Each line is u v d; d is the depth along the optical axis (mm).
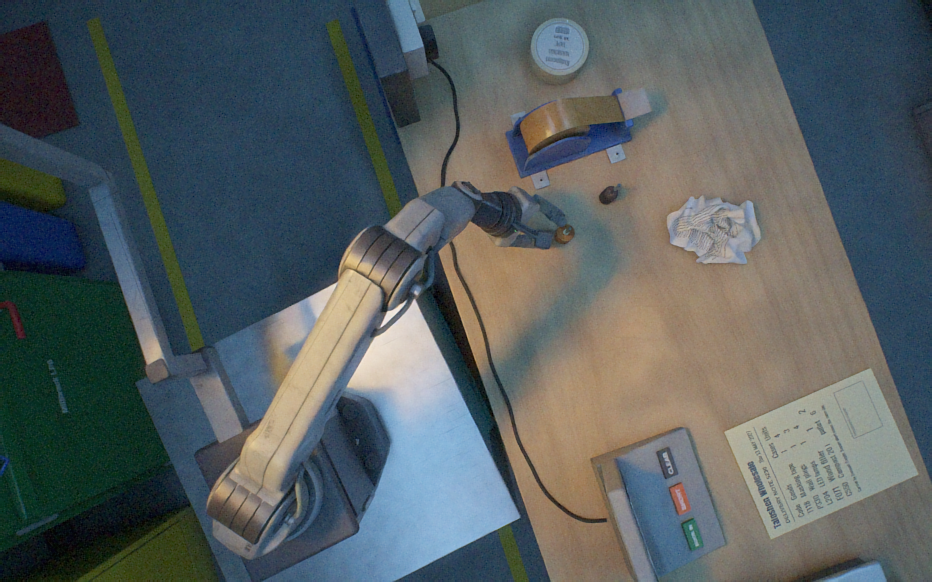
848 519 883
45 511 1115
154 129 1783
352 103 1784
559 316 897
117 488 1358
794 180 905
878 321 1753
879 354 893
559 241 887
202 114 1785
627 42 914
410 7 760
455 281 900
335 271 1764
